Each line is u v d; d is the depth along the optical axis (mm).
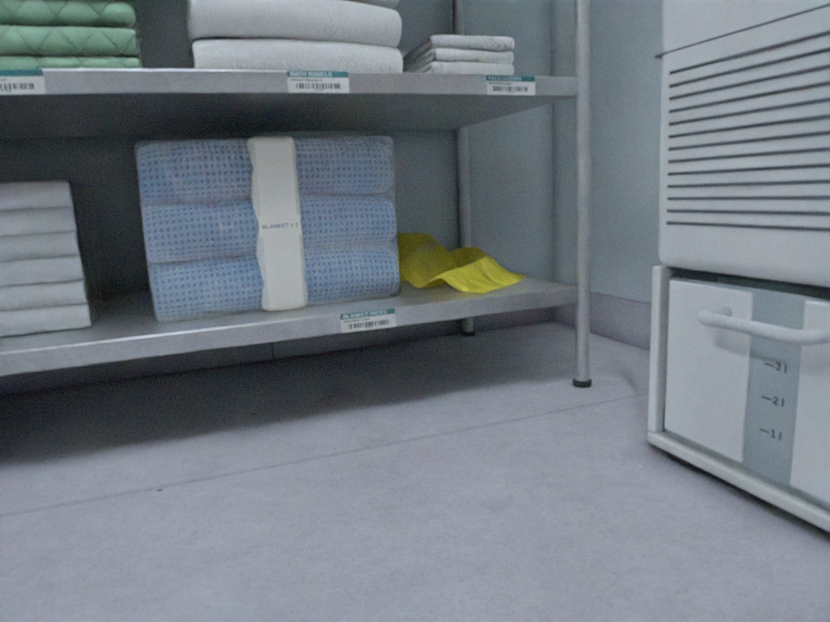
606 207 1379
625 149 1299
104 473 820
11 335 863
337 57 920
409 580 563
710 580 537
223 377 1255
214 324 871
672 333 745
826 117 529
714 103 640
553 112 1526
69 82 736
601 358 1259
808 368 580
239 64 877
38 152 1157
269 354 1376
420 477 769
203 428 973
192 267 908
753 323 583
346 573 578
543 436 878
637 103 1248
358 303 985
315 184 950
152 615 527
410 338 1492
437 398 1064
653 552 585
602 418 934
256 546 630
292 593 551
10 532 674
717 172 648
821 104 533
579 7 964
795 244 574
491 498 707
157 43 1199
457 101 987
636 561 572
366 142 979
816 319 567
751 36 590
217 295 914
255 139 896
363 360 1334
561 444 847
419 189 1442
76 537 659
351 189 982
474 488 734
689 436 737
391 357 1348
